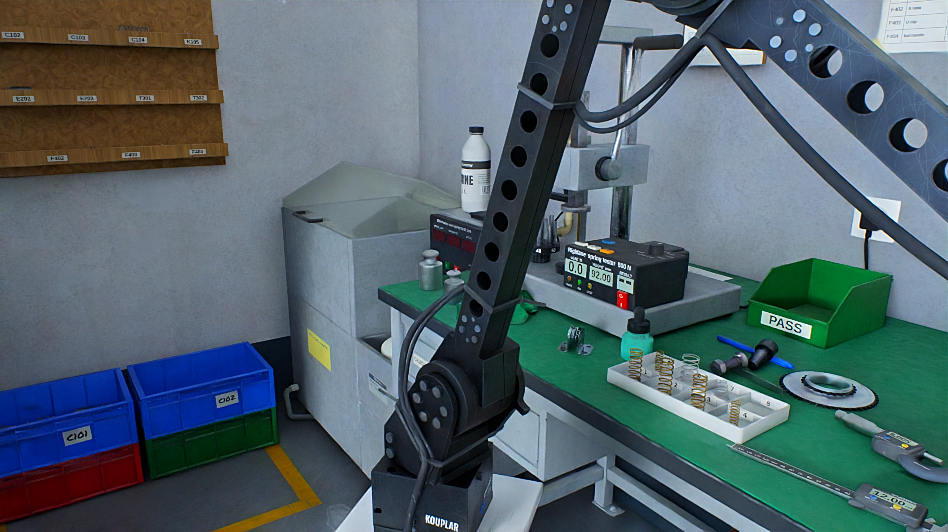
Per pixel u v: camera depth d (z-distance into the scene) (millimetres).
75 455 1965
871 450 809
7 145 1942
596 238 1942
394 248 1954
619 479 1912
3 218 1989
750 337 1169
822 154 1358
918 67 1193
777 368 1042
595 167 1270
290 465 2198
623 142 1334
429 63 2570
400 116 2649
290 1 2313
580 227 1386
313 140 2471
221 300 2412
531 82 468
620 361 1064
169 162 2197
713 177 1581
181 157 2129
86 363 2207
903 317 1274
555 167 499
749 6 356
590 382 988
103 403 2230
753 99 342
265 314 2518
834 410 908
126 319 2246
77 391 2177
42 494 1939
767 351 1041
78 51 1987
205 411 2158
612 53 1788
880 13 1231
